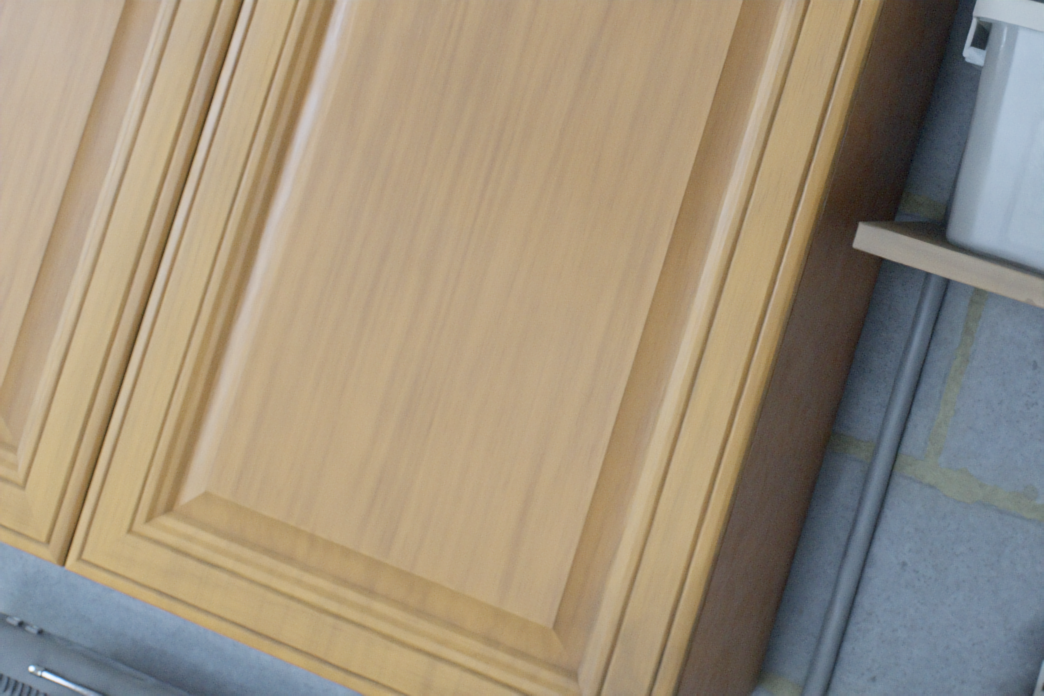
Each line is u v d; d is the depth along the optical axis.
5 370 1.308
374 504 1.228
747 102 1.207
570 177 1.222
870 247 1.185
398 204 1.250
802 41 1.192
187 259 1.281
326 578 1.235
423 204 1.245
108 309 1.291
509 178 1.232
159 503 1.268
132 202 1.297
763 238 1.182
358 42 1.272
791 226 1.182
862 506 1.443
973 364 1.457
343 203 1.260
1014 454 1.441
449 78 1.252
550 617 1.189
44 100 1.327
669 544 1.173
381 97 1.263
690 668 1.196
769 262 1.179
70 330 1.297
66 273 1.314
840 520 1.467
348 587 1.230
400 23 1.266
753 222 1.185
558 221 1.220
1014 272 1.161
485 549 1.205
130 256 1.292
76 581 1.625
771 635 1.470
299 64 1.284
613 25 1.228
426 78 1.256
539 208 1.225
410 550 1.217
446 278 1.235
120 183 1.302
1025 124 1.470
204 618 1.246
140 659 1.601
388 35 1.267
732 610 1.280
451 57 1.253
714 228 1.200
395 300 1.242
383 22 1.269
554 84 1.233
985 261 1.167
